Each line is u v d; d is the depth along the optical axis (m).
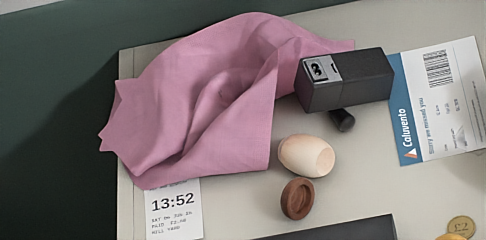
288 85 1.434
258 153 1.385
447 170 1.346
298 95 1.398
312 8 1.526
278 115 1.444
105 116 1.658
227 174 1.413
